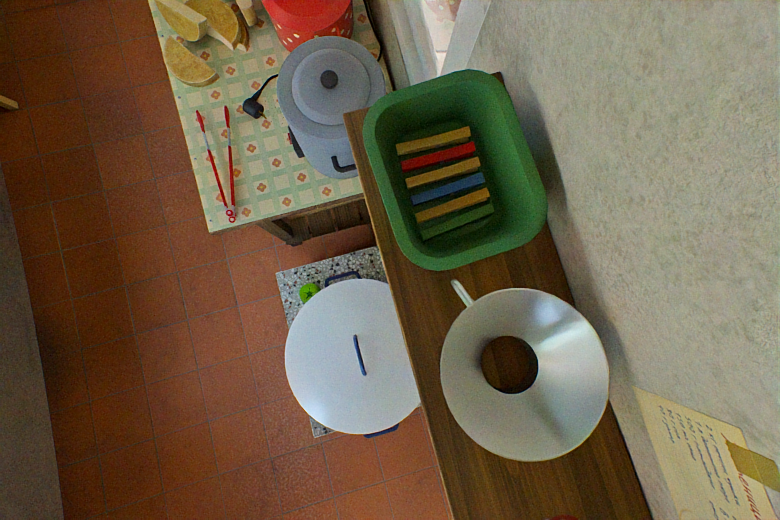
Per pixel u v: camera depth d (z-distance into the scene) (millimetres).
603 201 346
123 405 1793
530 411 392
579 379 384
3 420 1600
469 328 388
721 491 312
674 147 264
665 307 310
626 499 419
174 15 1070
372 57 834
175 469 1766
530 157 395
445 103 426
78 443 1777
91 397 1796
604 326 399
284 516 1749
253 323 1833
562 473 421
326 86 790
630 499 419
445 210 434
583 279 412
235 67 1119
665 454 364
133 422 1786
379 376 1067
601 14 297
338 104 809
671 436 348
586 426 369
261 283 1852
